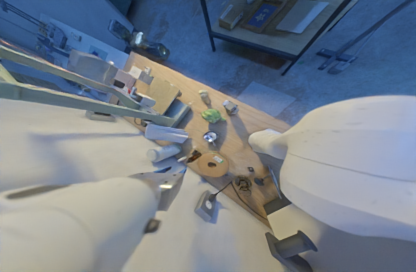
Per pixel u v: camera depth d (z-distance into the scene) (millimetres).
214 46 1262
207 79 1403
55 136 353
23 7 1011
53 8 1112
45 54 1124
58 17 1166
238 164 500
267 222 480
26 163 249
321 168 109
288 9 842
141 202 70
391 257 174
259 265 308
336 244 227
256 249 351
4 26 1014
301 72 1047
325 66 957
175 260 228
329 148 106
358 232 95
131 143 538
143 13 1664
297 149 139
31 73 680
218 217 391
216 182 552
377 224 84
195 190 461
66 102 187
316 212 113
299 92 1069
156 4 1562
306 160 124
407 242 174
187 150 597
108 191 63
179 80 567
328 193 103
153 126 418
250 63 1200
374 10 843
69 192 58
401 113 79
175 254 237
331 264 212
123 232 51
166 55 1296
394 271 164
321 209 109
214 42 1319
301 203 126
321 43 973
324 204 106
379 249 187
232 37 1011
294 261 219
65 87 750
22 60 260
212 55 1345
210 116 425
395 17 811
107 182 74
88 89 874
